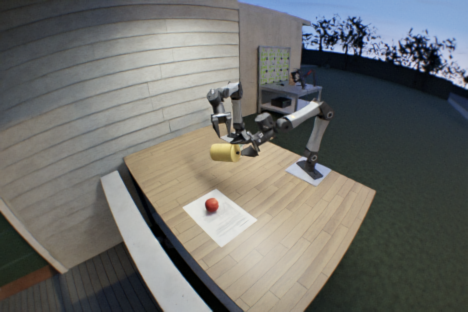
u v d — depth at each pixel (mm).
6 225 863
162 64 1286
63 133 974
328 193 954
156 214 1679
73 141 1045
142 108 1318
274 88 4028
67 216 1151
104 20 868
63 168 1040
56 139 949
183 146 1432
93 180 1238
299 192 975
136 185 1428
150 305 1121
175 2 1108
